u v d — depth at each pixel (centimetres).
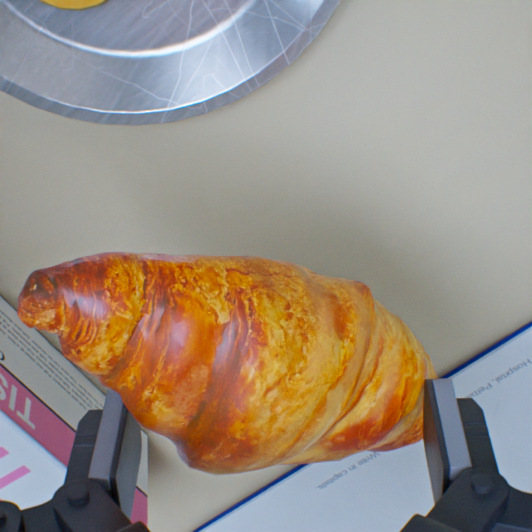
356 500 49.5
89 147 38.0
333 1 33.8
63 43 35.1
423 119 38.4
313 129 38.3
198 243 40.8
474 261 42.3
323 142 38.6
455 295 43.3
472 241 41.7
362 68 37.0
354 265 42.0
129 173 38.7
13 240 40.1
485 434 26.1
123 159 38.4
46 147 37.9
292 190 39.7
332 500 49.4
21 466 38.8
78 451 26.5
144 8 34.7
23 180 38.6
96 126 37.5
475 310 43.8
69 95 35.2
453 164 39.6
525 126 38.9
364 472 48.4
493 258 42.3
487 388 45.9
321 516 50.0
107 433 26.4
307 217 40.5
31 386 39.9
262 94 37.3
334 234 41.0
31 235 40.0
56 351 43.1
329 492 49.1
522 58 37.2
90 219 39.8
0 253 40.4
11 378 39.0
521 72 37.5
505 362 45.1
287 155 38.8
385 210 40.6
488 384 45.8
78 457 26.3
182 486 48.7
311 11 34.0
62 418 40.7
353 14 35.8
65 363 43.2
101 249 40.6
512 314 44.1
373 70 37.1
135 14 34.8
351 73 37.1
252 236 40.8
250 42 35.0
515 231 41.6
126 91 35.5
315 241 41.2
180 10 34.8
